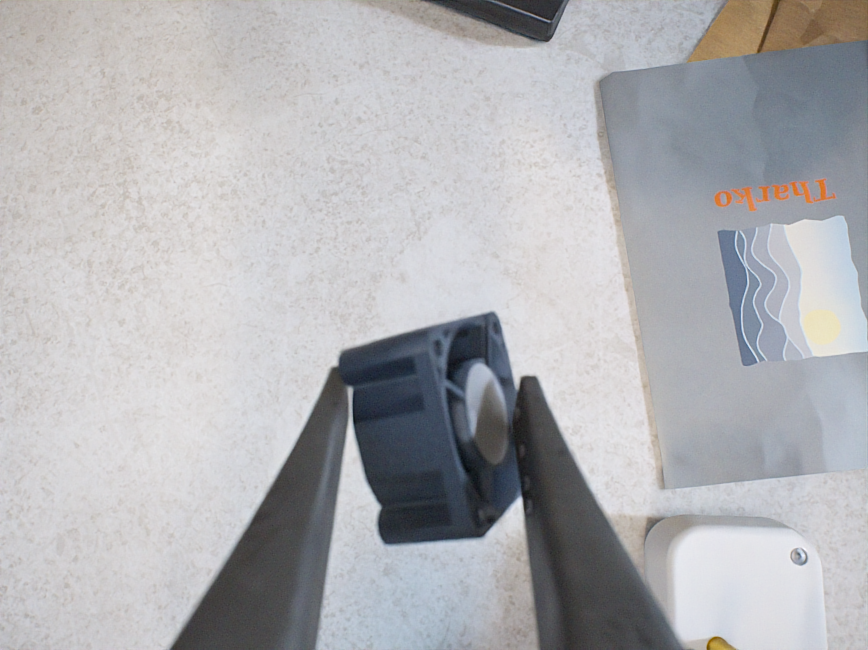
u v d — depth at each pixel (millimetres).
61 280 305
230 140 314
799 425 280
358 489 284
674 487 277
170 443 290
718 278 292
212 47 323
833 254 291
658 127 304
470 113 312
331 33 322
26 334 301
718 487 278
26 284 305
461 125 311
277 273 302
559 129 309
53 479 289
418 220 304
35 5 330
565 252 298
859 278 289
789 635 235
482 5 305
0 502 288
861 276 289
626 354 289
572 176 305
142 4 328
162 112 318
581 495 114
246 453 288
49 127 318
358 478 284
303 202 307
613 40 316
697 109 305
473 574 276
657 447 282
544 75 314
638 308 291
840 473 278
